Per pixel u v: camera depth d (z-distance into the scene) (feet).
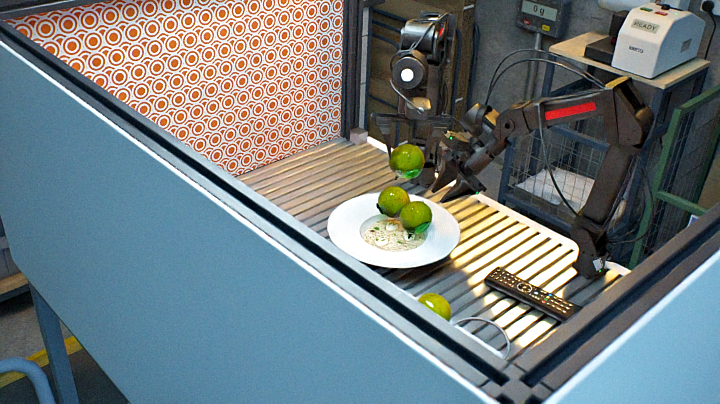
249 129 6.127
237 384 2.784
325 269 2.101
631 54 7.963
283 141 6.461
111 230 3.278
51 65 3.425
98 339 4.095
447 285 5.037
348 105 6.698
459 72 11.476
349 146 6.821
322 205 5.876
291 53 6.103
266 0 5.700
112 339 3.879
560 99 4.776
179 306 2.964
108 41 4.928
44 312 5.287
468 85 11.968
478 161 5.199
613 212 4.784
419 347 1.836
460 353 1.859
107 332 3.906
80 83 3.222
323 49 6.339
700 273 2.149
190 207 2.551
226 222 2.379
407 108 4.621
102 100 3.096
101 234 3.406
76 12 4.694
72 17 4.689
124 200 3.021
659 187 8.290
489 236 5.578
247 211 2.352
